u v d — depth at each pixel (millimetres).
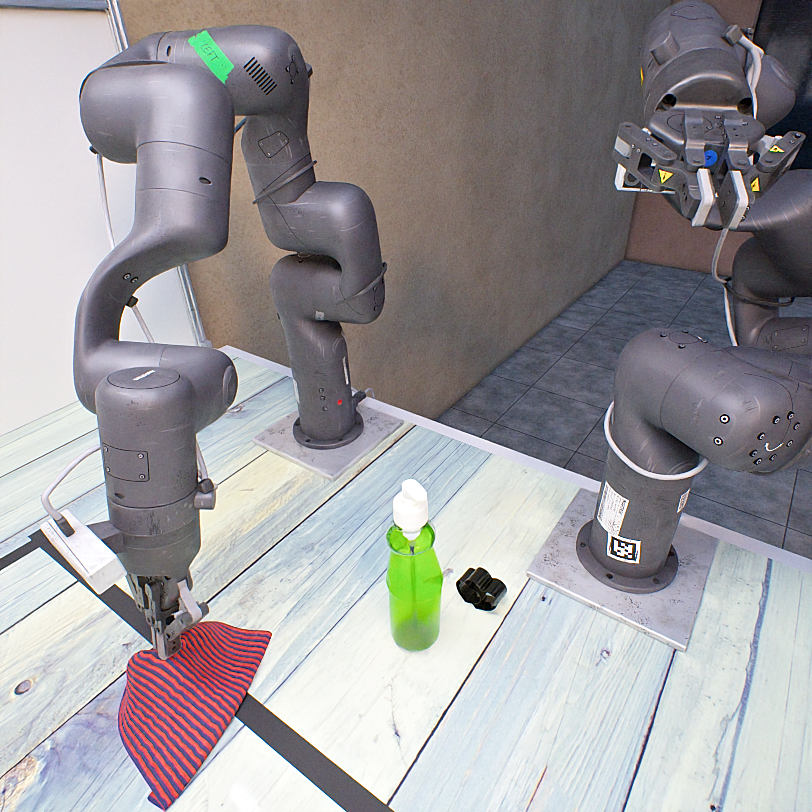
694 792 488
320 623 647
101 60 951
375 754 523
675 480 577
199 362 493
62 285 1007
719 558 711
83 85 507
